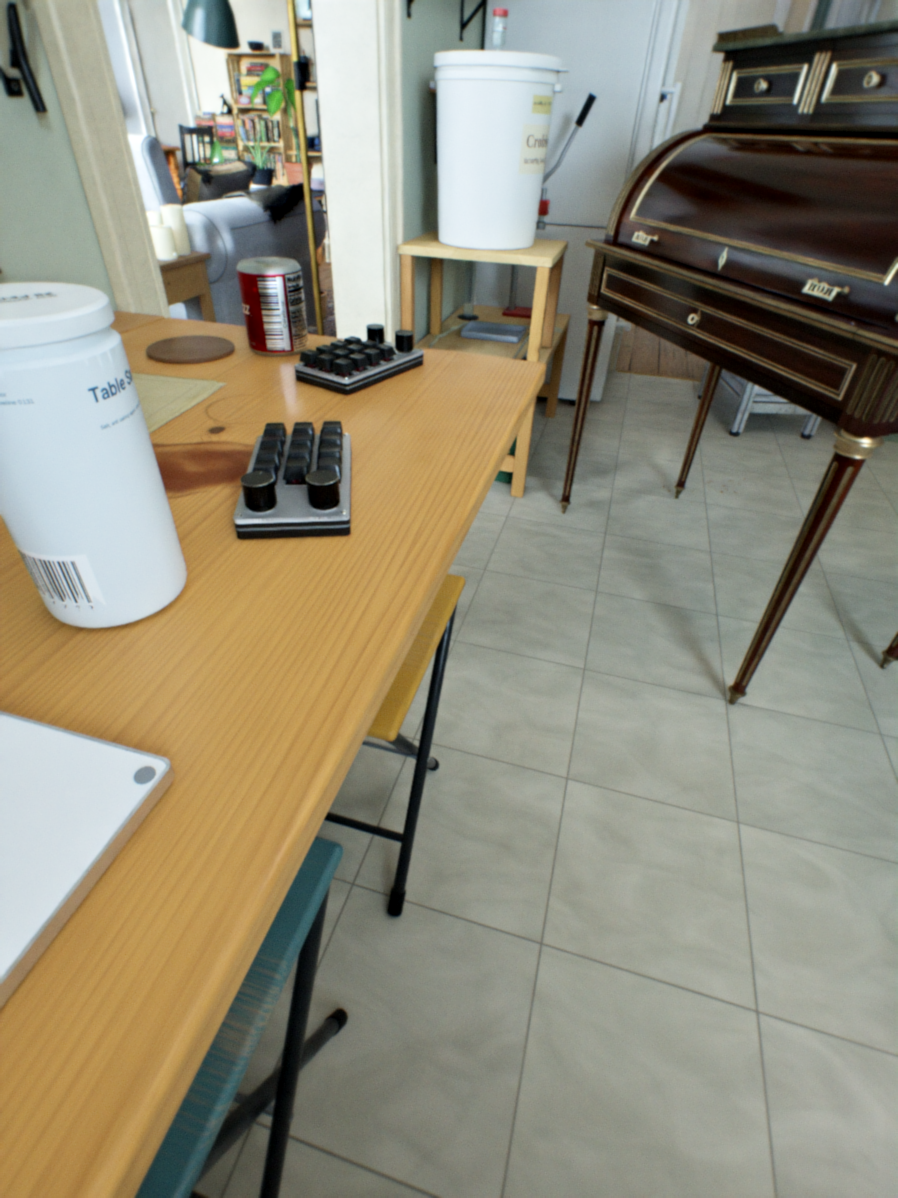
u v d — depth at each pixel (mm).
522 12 1948
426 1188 693
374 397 590
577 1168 710
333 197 1571
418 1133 730
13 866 205
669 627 1494
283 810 235
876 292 867
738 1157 723
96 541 281
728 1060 798
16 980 183
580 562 1706
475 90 1410
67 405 246
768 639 1164
